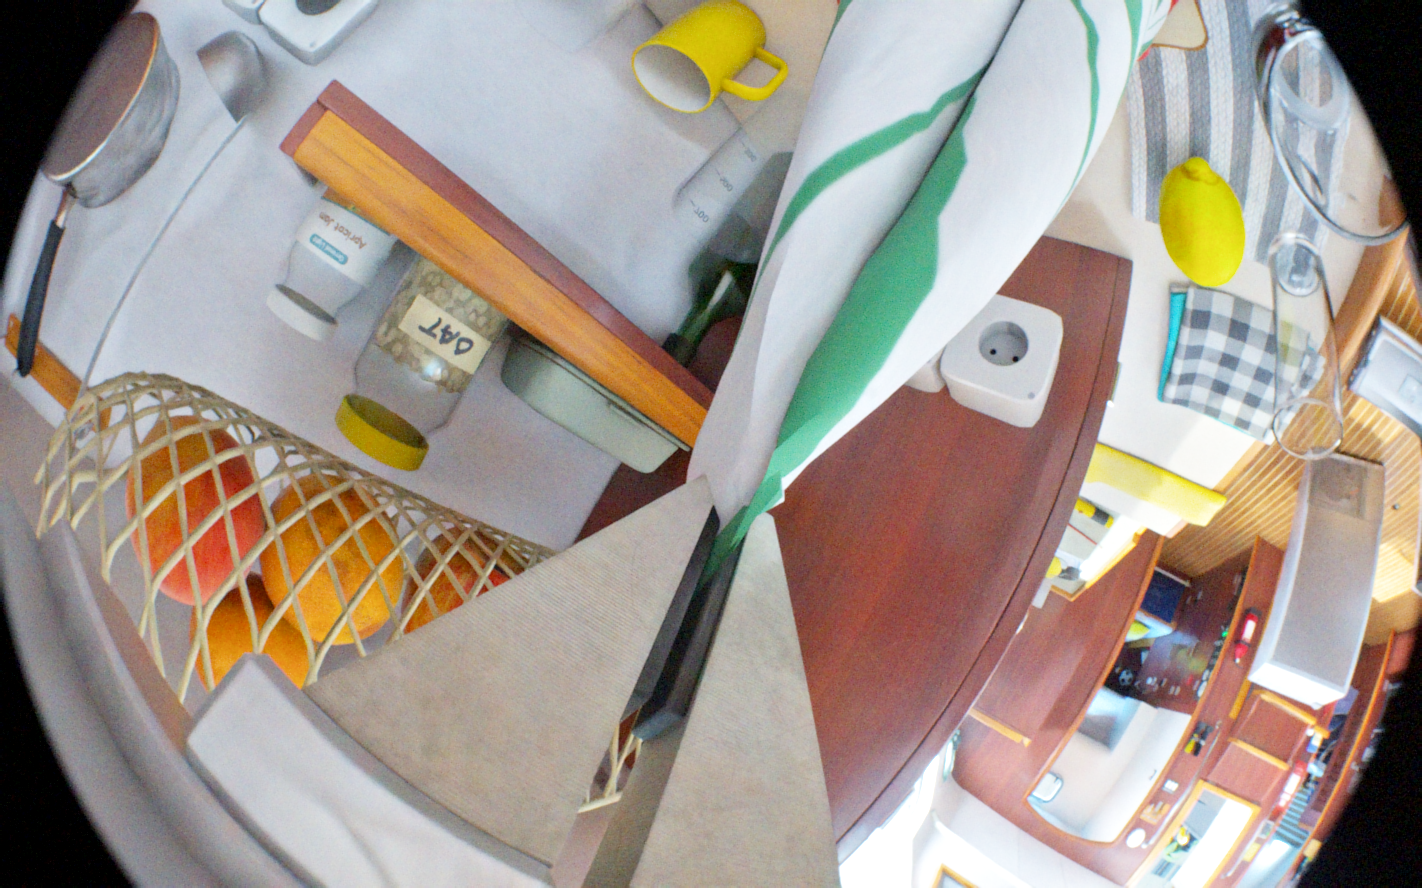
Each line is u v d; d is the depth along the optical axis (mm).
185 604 154
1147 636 2640
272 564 116
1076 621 1543
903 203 60
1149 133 168
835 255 55
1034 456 287
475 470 410
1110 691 2286
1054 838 1346
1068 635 1541
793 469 55
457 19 234
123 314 123
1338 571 393
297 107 183
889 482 346
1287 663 491
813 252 53
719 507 60
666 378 349
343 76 198
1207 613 1667
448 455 386
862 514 348
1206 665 1362
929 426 345
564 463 476
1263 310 175
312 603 122
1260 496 1097
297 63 162
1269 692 773
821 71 56
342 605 111
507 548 210
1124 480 563
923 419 350
